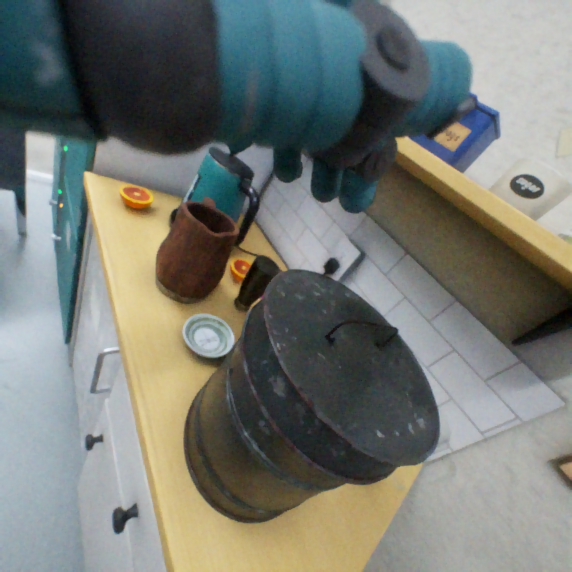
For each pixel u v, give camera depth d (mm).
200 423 313
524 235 307
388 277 629
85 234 748
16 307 1129
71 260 829
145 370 377
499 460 492
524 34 461
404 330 604
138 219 605
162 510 284
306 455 203
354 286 695
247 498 279
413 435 223
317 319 268
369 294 664
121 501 413
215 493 300
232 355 294
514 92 471
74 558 763
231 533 303
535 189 336
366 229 668
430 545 579
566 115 426
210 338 472
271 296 249
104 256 478
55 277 1320
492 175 495
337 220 730
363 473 207
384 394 242
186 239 419
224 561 283
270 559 307
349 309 328
